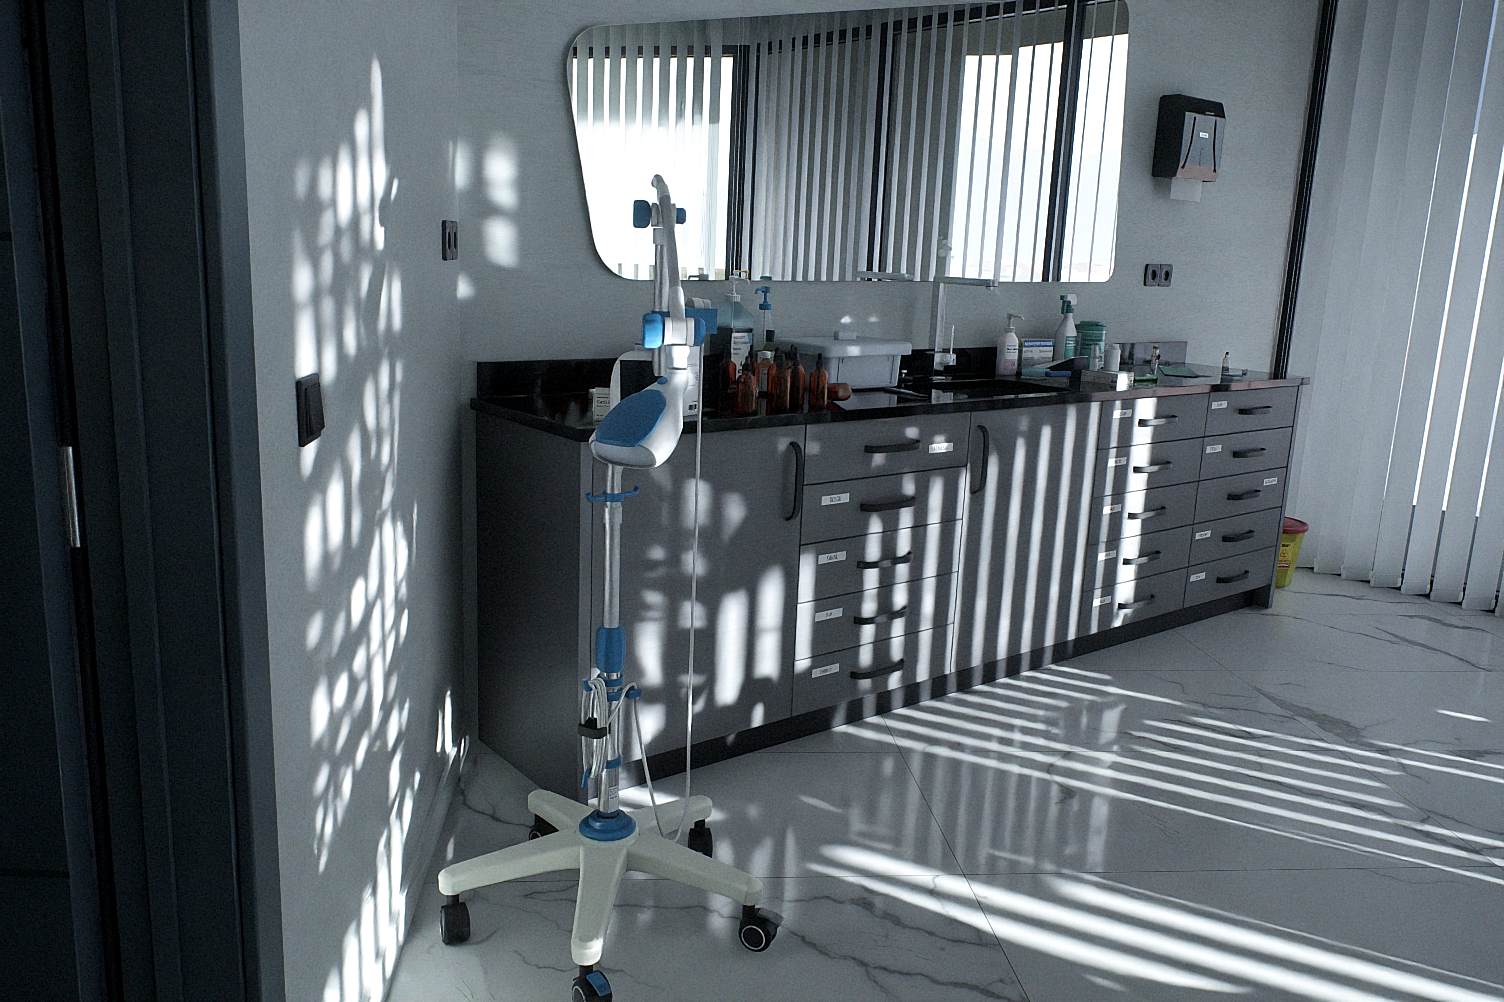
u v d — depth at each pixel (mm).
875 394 3200
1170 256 4474
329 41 1543
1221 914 2346
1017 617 3486
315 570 1526
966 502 3241
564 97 2810
